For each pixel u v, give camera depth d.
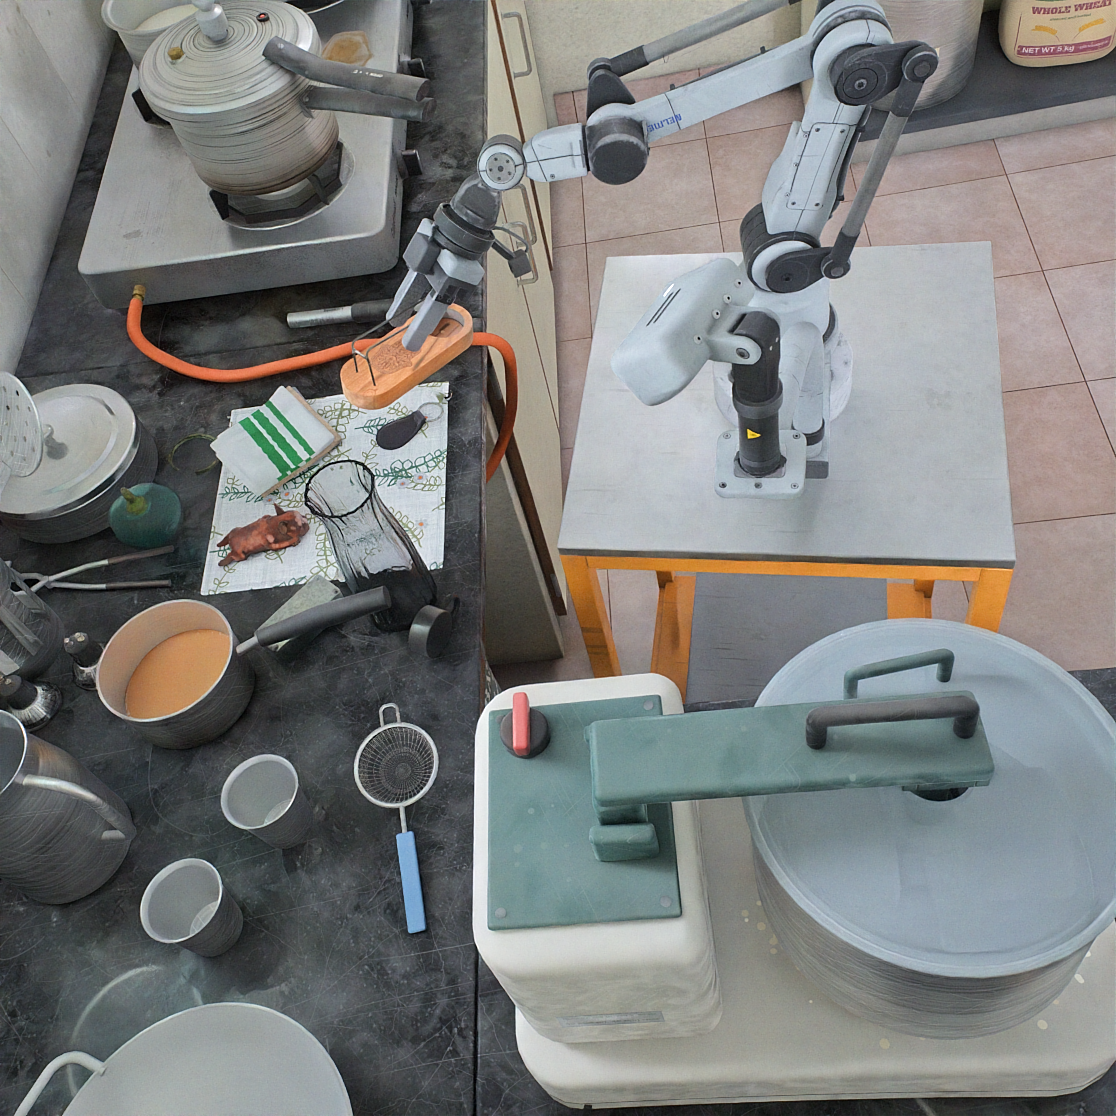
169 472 1.425
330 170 1.572
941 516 1.176
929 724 0.703
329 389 1.460
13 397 1.130
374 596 1.143
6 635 1.225
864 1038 0.850
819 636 1.803
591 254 2.761
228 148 1.433
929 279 1.361
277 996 1.040
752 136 2.898
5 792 0.988
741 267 1.191
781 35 2.870
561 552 1.243
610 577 2.232
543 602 1.995
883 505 1.195
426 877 1.076
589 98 1.049
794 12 2.825
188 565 1.337
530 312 2.121
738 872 0.929
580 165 1.041
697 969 0.743
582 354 2.581
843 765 0.697
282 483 1.375
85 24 1.918
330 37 1.753
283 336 1.531
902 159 2.754
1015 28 2.628
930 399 1.262
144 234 1.560
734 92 1.020
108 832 1.097
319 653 1.237
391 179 1.560
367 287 1.557
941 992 0.730
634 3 2.797
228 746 1.192
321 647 1.241
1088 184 2.601
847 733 0.708
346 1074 0.993
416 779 1.134
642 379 0.796
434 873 1.077
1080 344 2.356
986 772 0.684
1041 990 0.755
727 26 1.009
